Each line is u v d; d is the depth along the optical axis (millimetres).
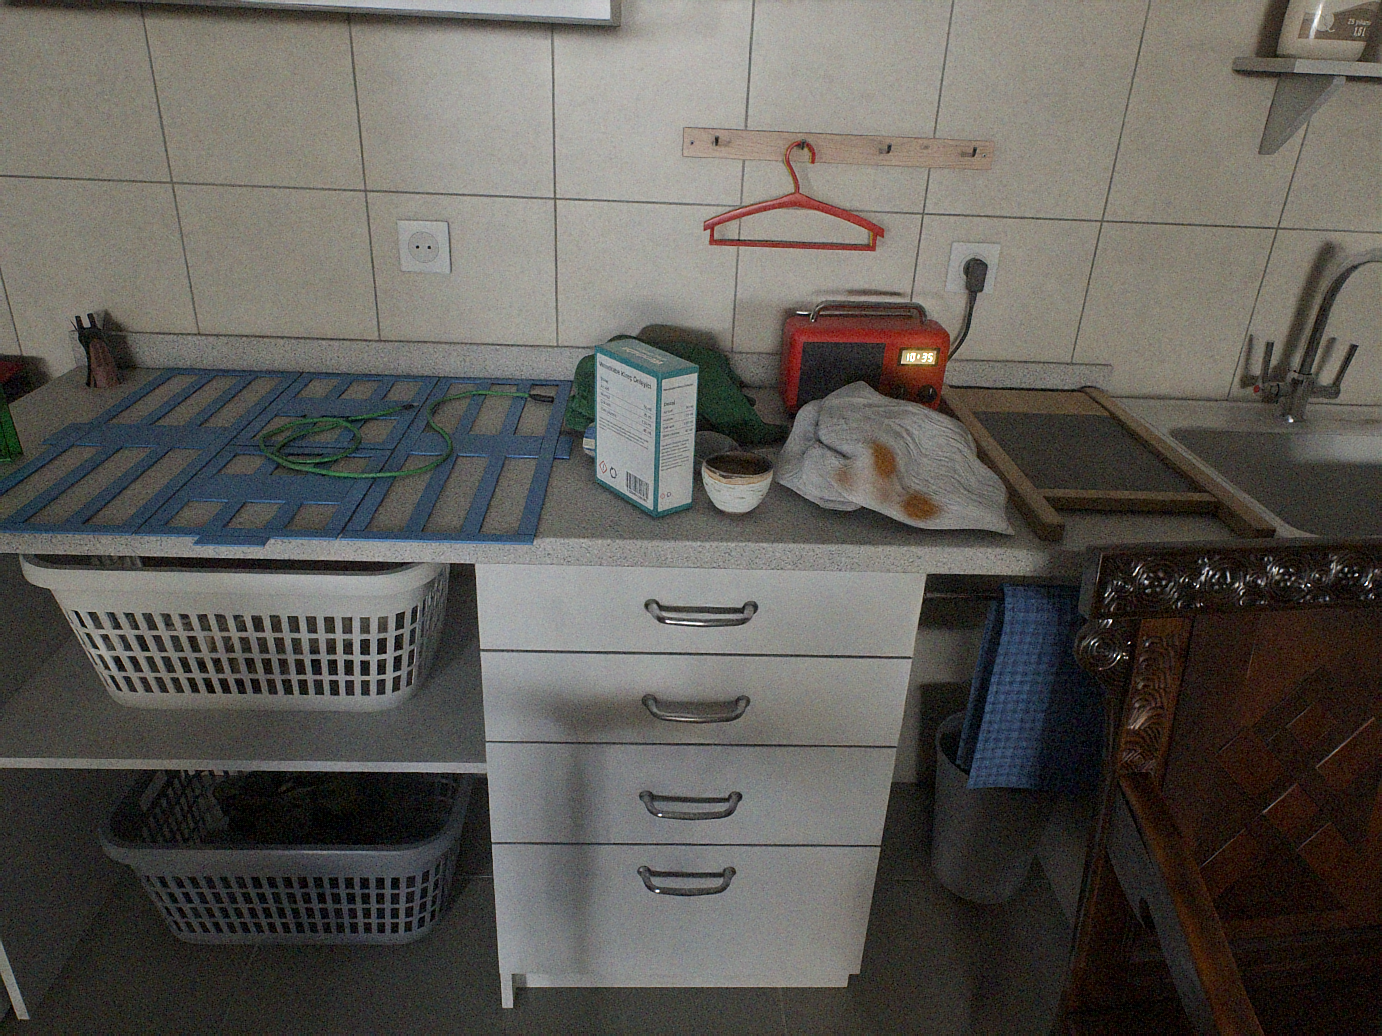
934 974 1721
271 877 1753
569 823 1430
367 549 1180
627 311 1692
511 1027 1593
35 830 1571
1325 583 1057
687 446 1233
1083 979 1173
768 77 1539
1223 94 1574
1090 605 1022
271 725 1470
